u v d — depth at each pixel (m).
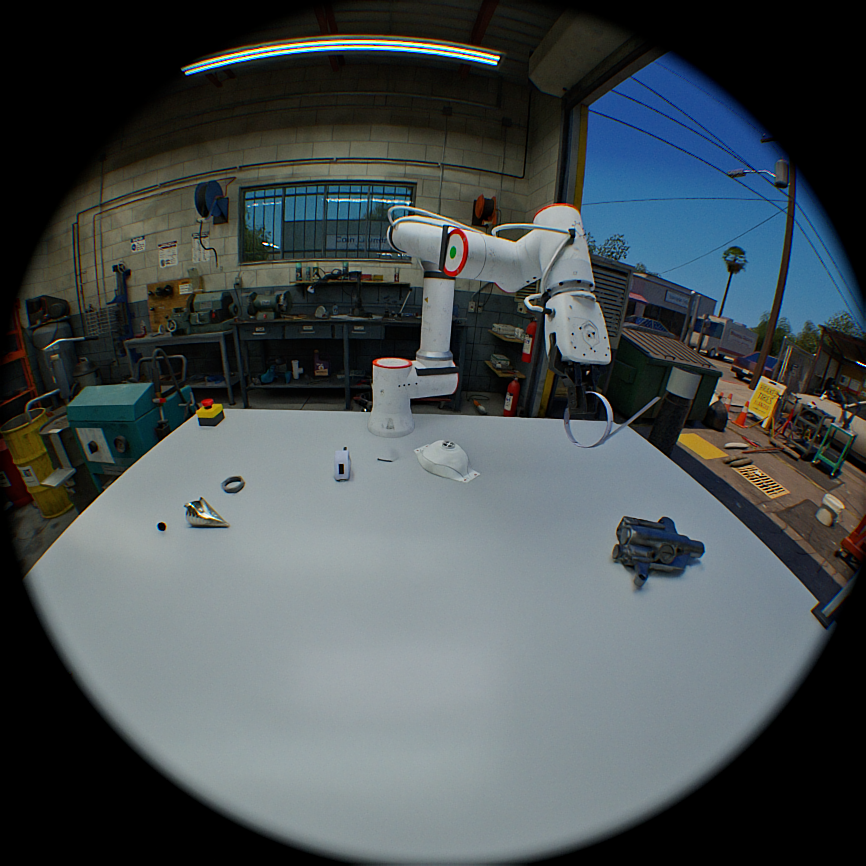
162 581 0.364
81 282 2.207
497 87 2.120
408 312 3.266
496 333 3.236
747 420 4.228
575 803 0.169
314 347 3.315
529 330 2.735
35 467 0.935
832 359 4.921
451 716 0.277
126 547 0.395
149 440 0.921
